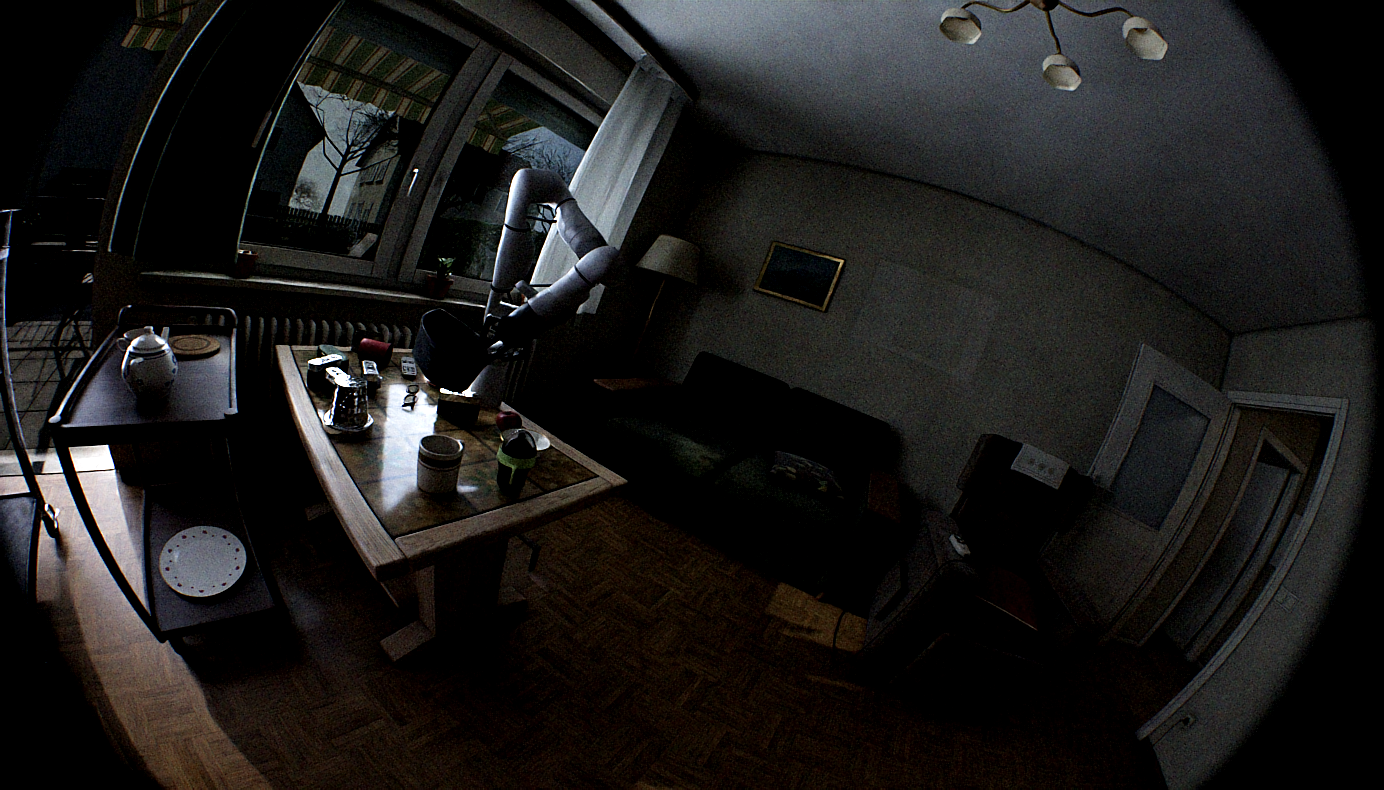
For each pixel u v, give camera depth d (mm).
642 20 1203
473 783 401
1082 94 593
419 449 582
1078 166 968
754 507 1656
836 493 1673
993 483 1321
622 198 1805
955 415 1963
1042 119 863
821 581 1505
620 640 1052
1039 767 422
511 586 1095
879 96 1309
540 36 1137
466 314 1676
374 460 609
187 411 343
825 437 2134
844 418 2099
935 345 2014
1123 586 1134
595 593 1245
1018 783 386
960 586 901
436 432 812
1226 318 816
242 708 235
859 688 994
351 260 1154
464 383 673
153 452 542
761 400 2307
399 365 1102
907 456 2098
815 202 2305
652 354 2893
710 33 1223
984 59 749
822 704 907
